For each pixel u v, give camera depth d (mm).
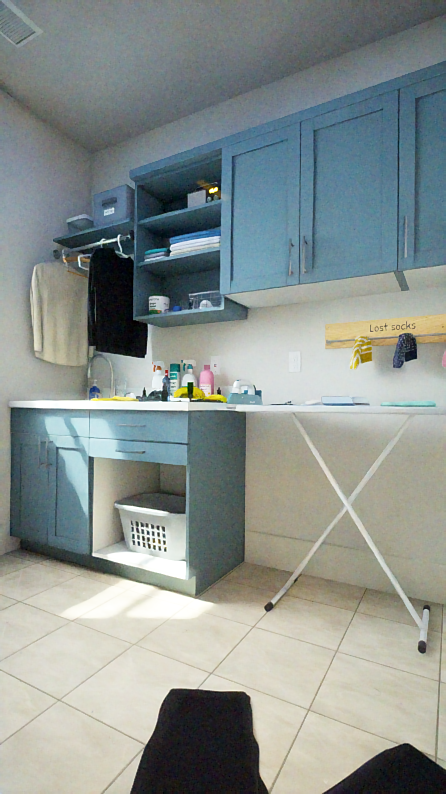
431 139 1653
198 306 2535
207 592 1971
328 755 1056
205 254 2253
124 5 1902
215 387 2470
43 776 987
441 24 1932
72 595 1923
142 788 946
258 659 1453
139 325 2635
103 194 2550
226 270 2088
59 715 1181
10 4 1898
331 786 970
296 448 2240
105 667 1399
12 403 2438
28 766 1014
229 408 1968
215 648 1516
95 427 2138
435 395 1920
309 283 1893
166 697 1248
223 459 2154
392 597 1941
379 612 1797
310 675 1370
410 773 984
